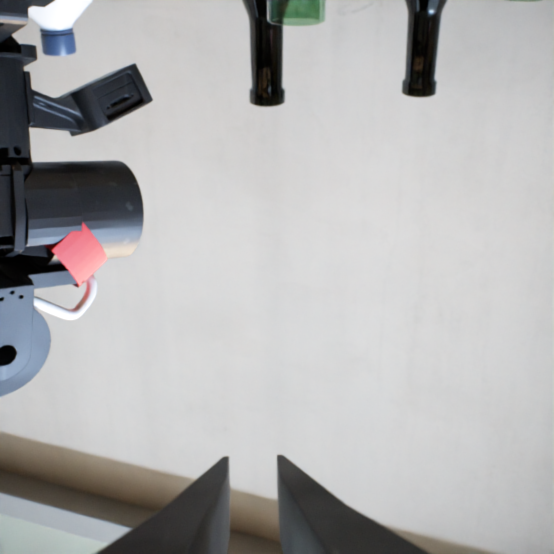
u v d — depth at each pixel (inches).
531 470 36.46
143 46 33.81
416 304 34.75
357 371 37.33
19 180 16.57
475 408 36.03
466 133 30.79
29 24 35.22
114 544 5.46
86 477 47.19
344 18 30.46
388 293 34.98
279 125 33.28
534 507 37.29
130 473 45.73
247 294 37.55
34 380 45.07
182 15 32.62
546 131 29.75
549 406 34.71
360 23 30.34
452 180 31.79
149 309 39.97
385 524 40.86
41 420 46.35
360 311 35.86
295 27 31.25
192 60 33.33
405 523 40.38
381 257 34.33
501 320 33.71
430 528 39.97
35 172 17.20
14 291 16.81
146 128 35.50
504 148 30.55
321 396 38.69
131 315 40.54
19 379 17.95
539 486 36.69
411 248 33.67
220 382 40.47
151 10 32.98
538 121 29.69
